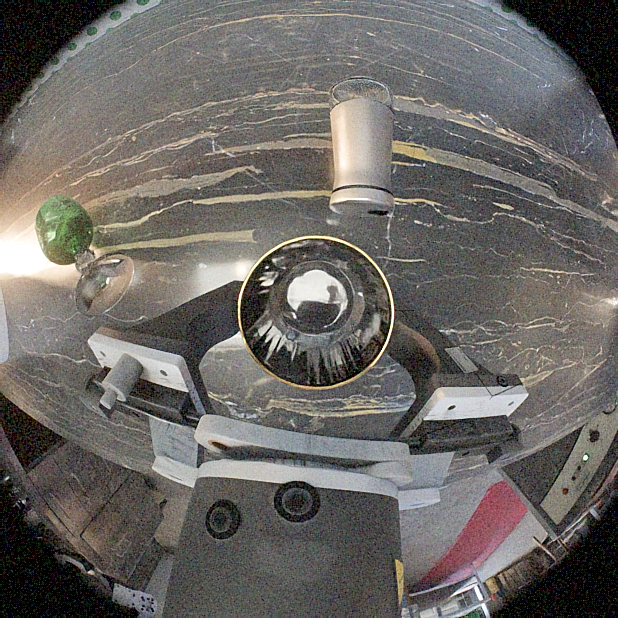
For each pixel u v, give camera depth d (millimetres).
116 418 227
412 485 55
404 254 195
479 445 64
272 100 176
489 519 1239
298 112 178
